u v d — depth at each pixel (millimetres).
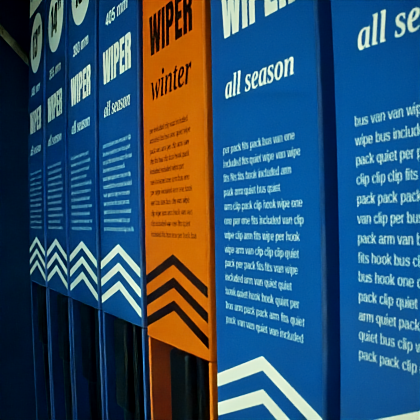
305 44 213
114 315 402
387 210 178
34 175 625
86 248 456
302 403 215
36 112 617
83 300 466
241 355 253
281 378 227
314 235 209
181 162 306
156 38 334
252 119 245
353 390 191
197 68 290
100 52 425
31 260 644
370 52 184
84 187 459
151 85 341
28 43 691
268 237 235
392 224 176
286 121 224
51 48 560
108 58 409
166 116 322
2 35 660
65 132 512
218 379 271
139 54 361
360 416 187
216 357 281
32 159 635
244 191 251
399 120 173
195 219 292
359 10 188
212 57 275
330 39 210
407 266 171
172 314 317
